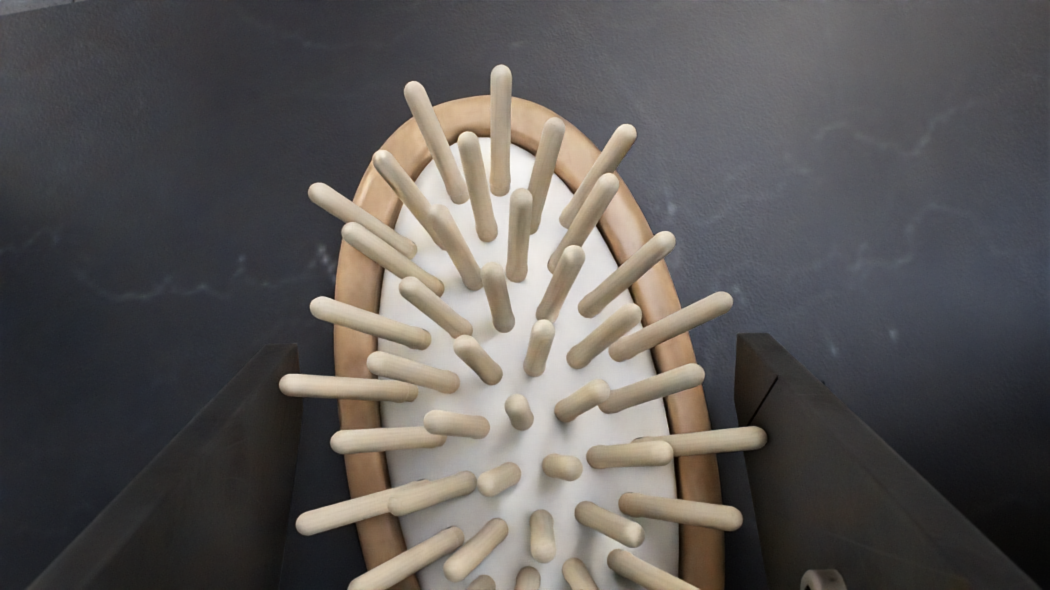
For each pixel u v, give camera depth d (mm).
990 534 128
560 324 118
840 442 78
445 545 109
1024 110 145
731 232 142
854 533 75
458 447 114
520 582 105
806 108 147
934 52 148
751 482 108
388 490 110
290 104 151
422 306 103
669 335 110
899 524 65
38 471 136
